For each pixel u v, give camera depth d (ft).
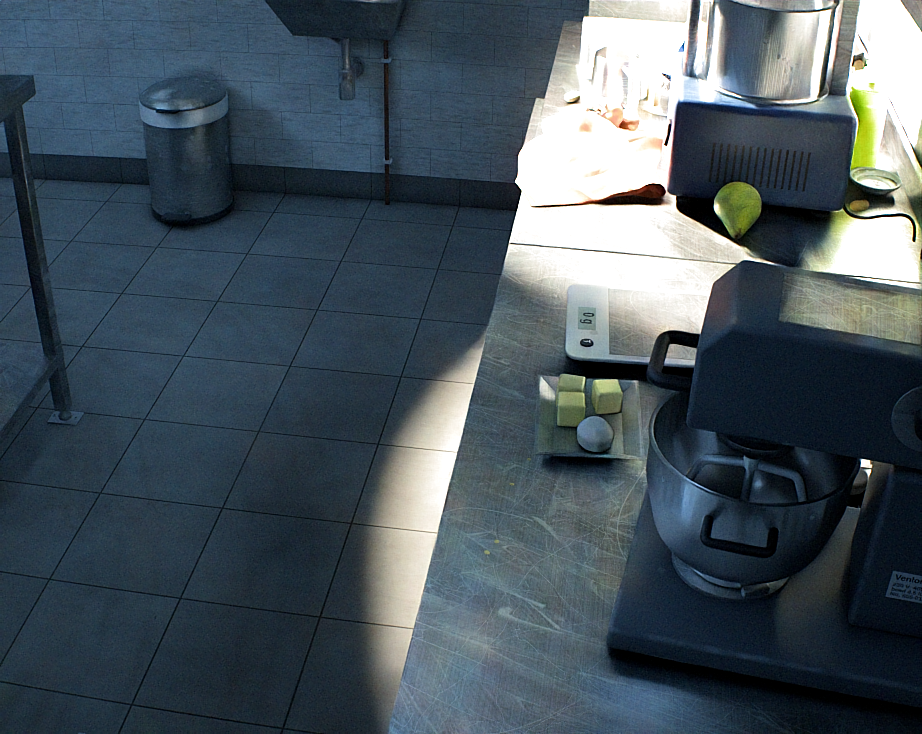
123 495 9.083
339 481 9.289
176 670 7.634
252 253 12.336
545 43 12.155
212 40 12.627
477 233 12.785
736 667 3.719
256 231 12.749
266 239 12.598
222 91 12.449
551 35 12.099
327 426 9.877
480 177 13.097
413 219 13.034
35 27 12.790
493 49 12.270
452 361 10.717
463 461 4.666
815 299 3.458
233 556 8.554
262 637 7.905
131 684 7.517
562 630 3.927
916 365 3.227
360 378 10.467
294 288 11.746
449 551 4.237
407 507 9.050
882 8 8.058
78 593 8.185
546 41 12.142
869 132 6.866
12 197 13.452
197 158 12.454
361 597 8.245
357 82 12.681
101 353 10.727
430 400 10.212
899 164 7.063
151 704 7.386
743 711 3.642
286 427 9.854
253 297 11.591
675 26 9.111
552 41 12.133
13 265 12.092
